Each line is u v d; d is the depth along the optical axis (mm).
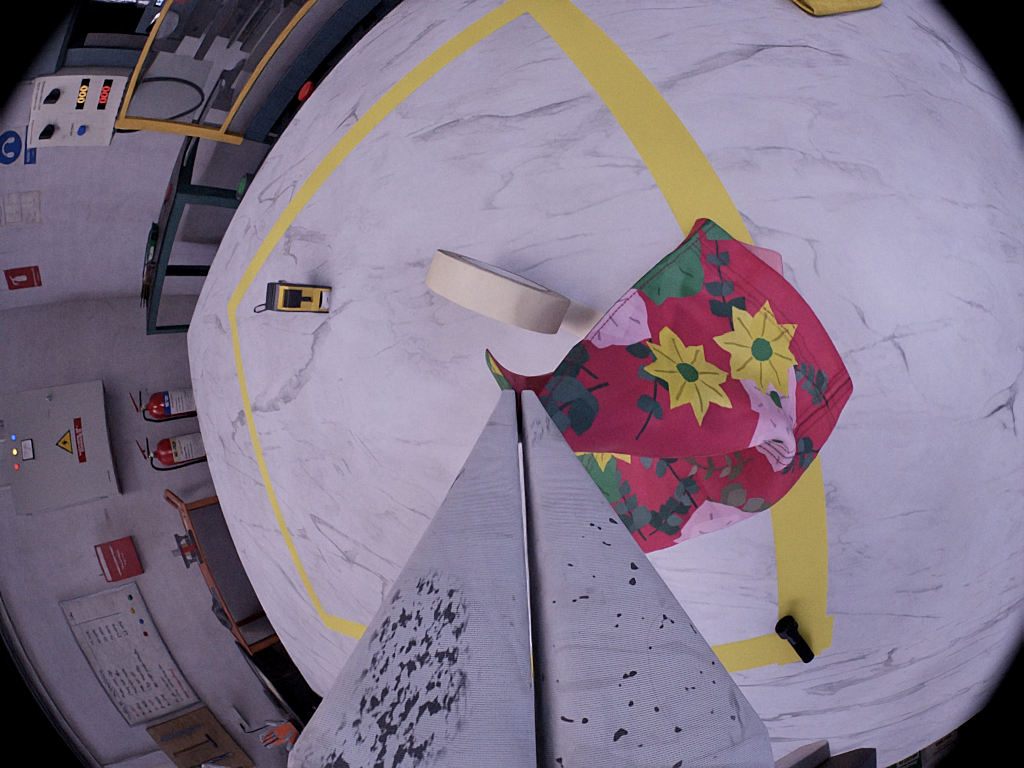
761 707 168
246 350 519
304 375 409
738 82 148
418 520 329
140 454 1220
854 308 140
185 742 582
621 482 218
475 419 280
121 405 1176
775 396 157
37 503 479
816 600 155
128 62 161
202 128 392
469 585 58
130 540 978
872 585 131
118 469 1072
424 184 284
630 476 214
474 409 280
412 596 54
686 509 191
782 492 159
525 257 245
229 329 569
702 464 189
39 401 610
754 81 142
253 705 1107
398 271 307
